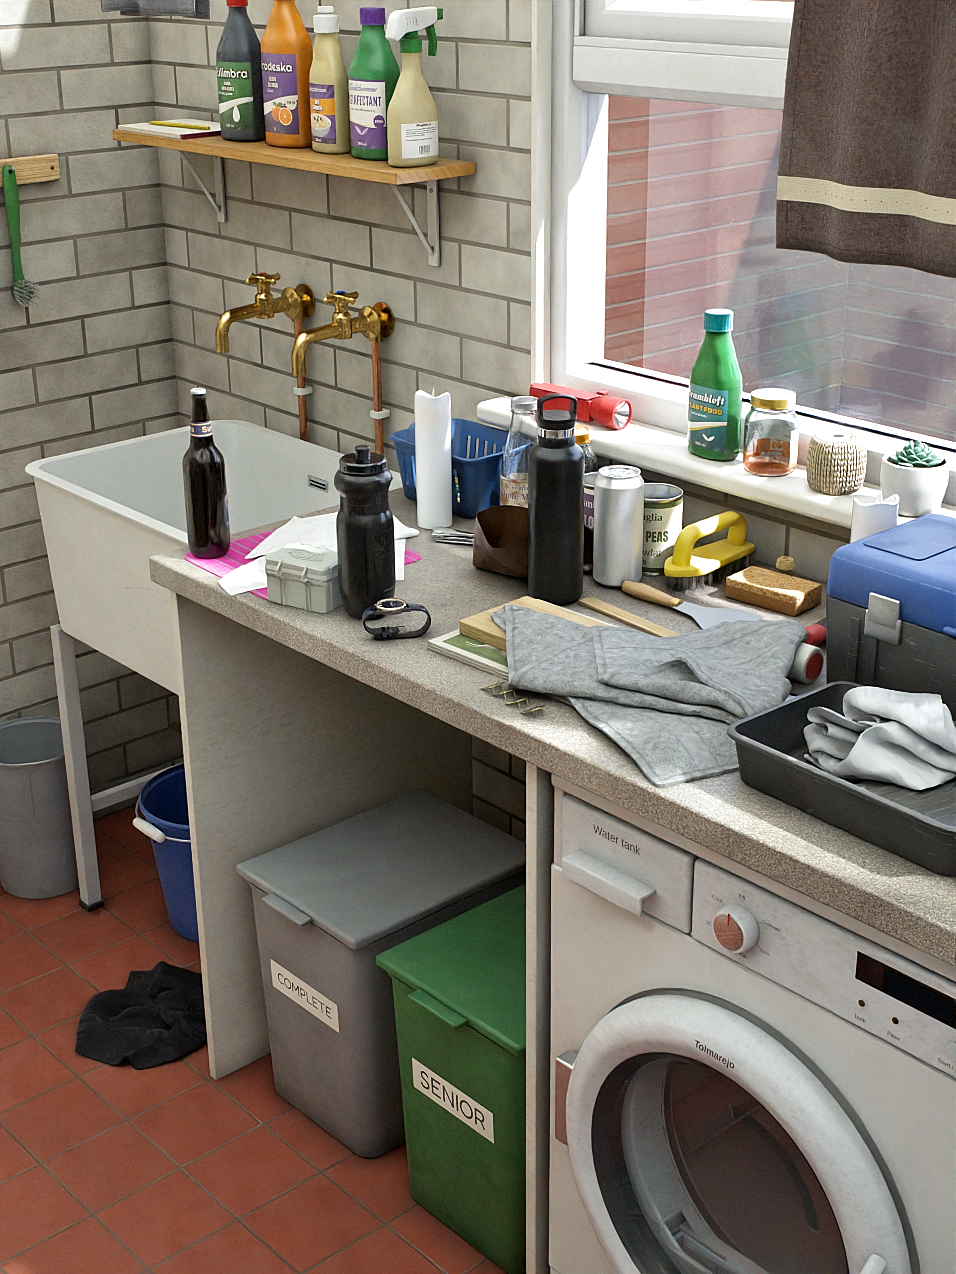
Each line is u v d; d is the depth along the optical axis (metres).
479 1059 2.327
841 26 1.755
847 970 1.728
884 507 2.041
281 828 2.791
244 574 2.405
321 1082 2.687
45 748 3.460
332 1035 2.616
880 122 1.738
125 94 3.251
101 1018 2.999
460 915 2.532
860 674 1.984
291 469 3.147
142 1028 2.984
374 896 2.583
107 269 3.328
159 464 3.188
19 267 3.179
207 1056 2.912
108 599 2.928
